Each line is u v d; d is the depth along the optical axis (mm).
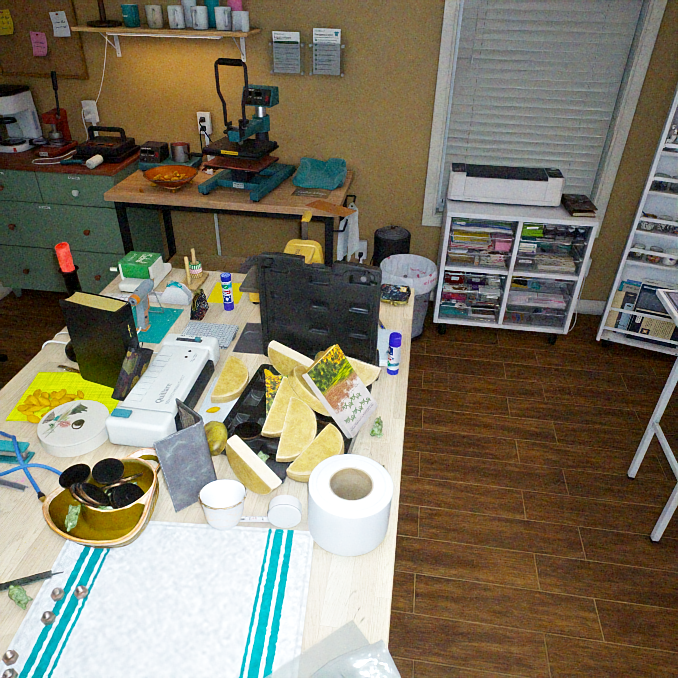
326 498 999
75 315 1318
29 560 1011
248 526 1080
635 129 2923
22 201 3159
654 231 2772
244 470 1132
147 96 3193
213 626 912
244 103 2677
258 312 1733
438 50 2855
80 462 1209
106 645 884
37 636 894
